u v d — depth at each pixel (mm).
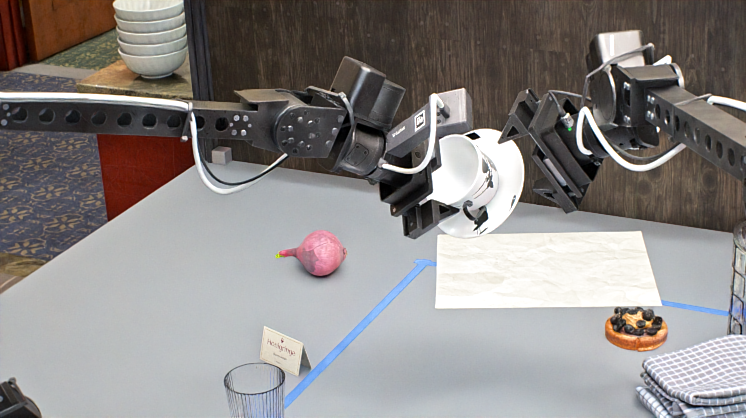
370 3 2501
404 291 2226
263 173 1600
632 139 1527
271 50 2630
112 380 2012
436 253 2346
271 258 2356
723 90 2281
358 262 2328
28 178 4927
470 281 2245
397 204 1642
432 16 2458
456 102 1527
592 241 2360
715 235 2363
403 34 2496
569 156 1569
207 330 2136
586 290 2199
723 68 2267
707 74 2282
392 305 2184
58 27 6223
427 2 2451
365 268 2306
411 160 1611
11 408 1498
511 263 2297
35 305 2236
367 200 2560
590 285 2214
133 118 1450
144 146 3012
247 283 2275
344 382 1980
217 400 1951
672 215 2405
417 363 2019
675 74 1415
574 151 1566
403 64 2520
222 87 2712
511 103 2456
